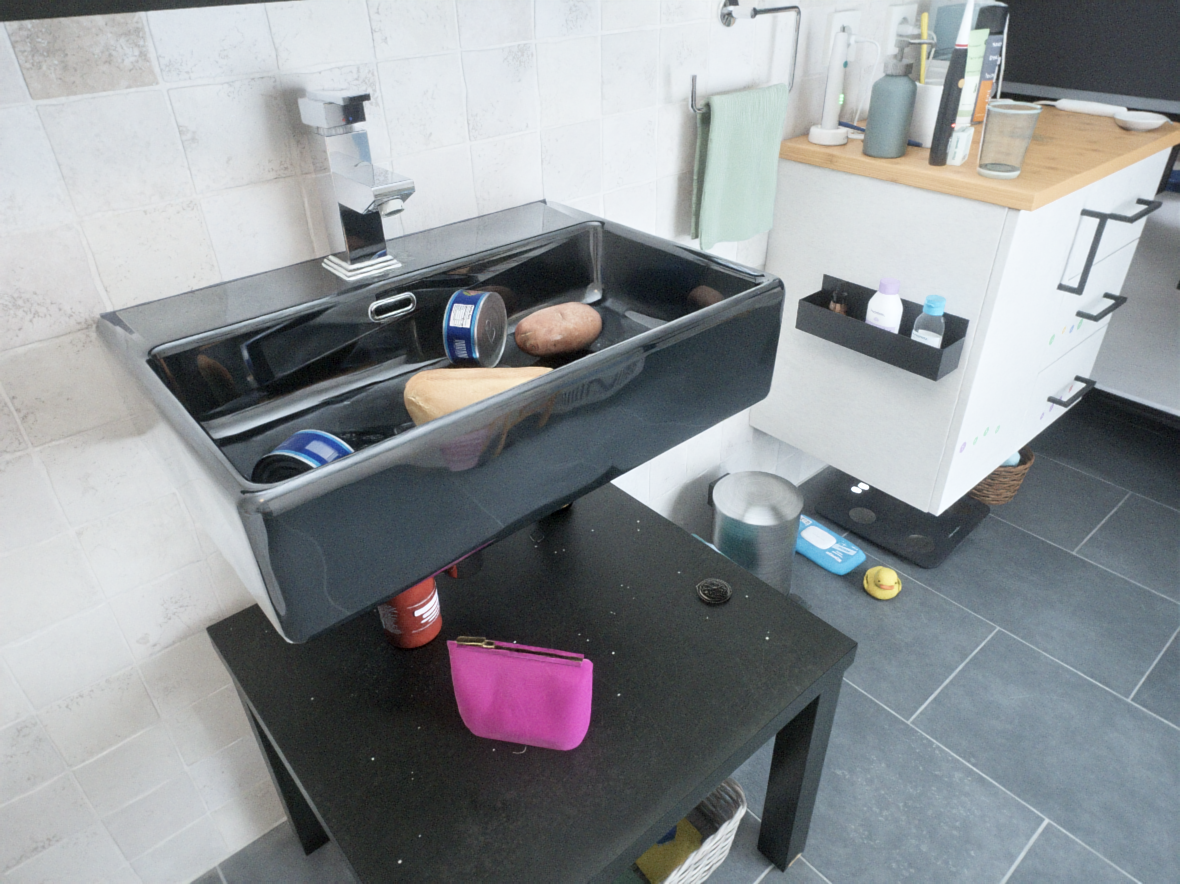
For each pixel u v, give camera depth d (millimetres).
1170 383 1888
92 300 779
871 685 1439
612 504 1171
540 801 774
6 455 784
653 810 764
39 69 681
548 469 701
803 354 1506
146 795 1054
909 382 1353
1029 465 1814
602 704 870
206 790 1118
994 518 1833
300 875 1167
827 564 1685
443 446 608
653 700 873
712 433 1611
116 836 1049
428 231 987
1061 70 1700
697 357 779
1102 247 1423
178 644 996
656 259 956
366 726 851
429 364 908
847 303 1386
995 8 1358
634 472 1488
